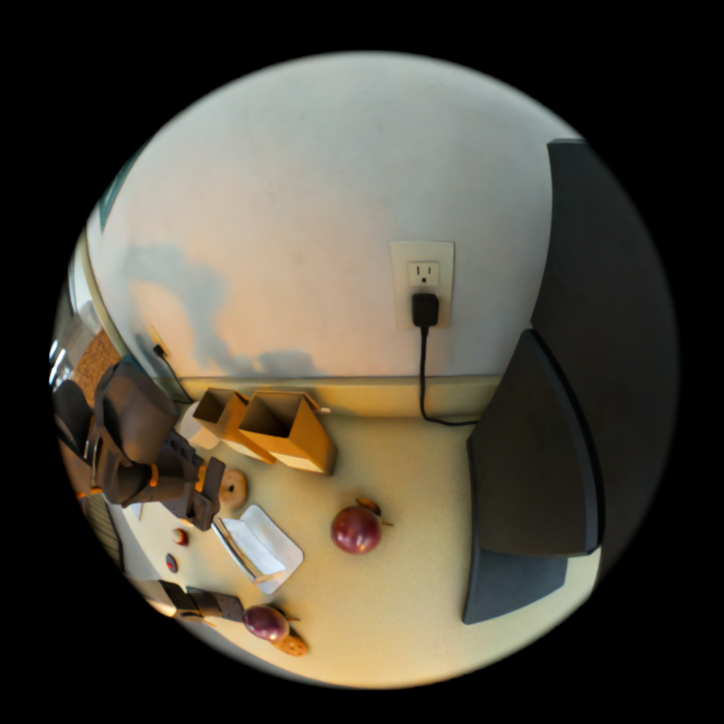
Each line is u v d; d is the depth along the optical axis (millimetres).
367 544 182
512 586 96
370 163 115
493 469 189
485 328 236
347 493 292
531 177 78
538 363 120
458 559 180
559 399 92
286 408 264
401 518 250
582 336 67
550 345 102
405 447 336
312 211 157
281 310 256
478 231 149
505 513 134
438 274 190
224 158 86
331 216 161
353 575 188
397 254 182
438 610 118
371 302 235
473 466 264
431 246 170
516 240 142
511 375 168
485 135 61
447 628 82
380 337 274
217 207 137
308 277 217
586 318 61
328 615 129
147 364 461
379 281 213
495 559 145
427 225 158
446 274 190
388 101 52
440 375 314
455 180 115
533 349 128
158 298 237
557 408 93
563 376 95
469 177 108
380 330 265
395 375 327
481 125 52
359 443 356
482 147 75
